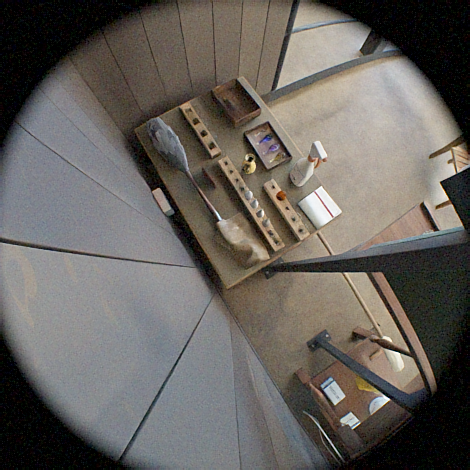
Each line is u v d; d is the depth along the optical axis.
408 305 0.441
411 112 1.687
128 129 1.136
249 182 0.984
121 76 0.840
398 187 1.571
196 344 0.370
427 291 0.370
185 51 0.897
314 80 1.654
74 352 0.124
